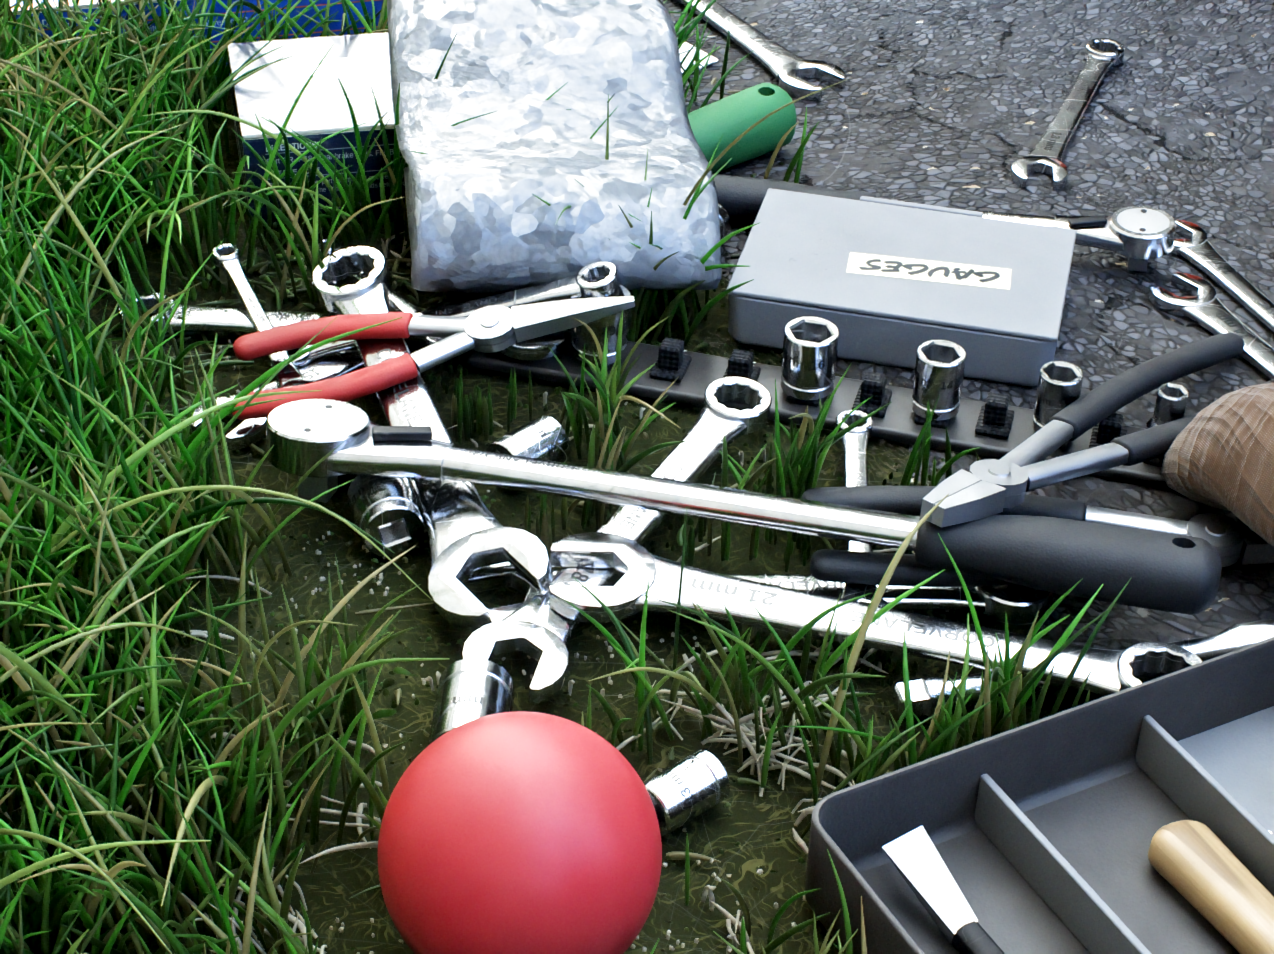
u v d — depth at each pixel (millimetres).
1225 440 889
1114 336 1059
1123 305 1082
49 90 1126
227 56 1202
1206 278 1104
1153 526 907
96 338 962
